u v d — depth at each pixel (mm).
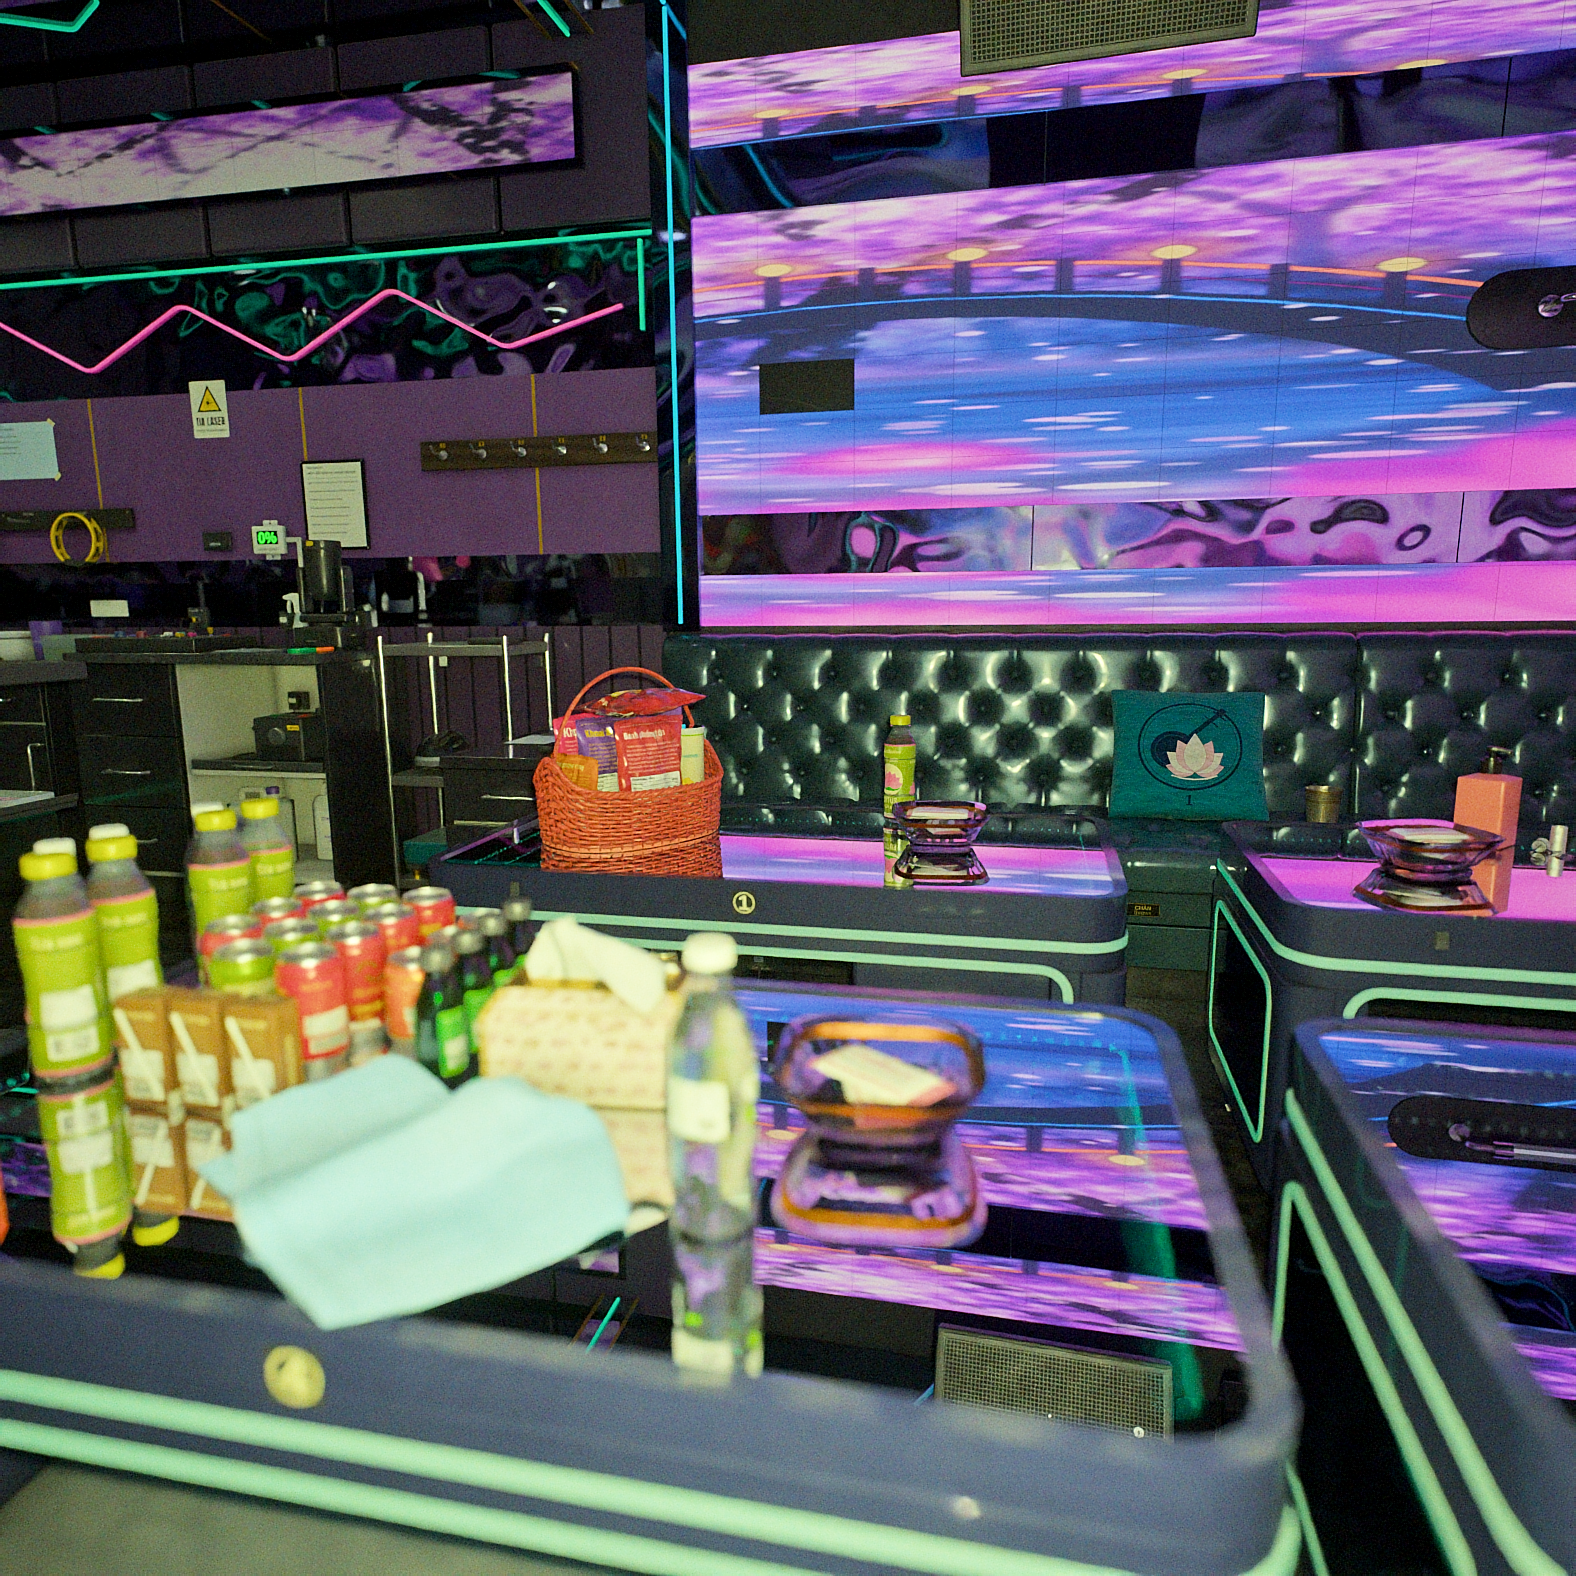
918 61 3328
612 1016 986
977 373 3442
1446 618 3262
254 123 3792
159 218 3947
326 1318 697
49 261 4078
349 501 3999
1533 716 3109
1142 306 3303
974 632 3529
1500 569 3209
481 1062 1018
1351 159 3118
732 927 1796
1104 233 3292
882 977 1756
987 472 3486
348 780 3750
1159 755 3154
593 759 2001
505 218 3660
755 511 3678
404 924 1214
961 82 3311
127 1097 1012
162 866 3847
